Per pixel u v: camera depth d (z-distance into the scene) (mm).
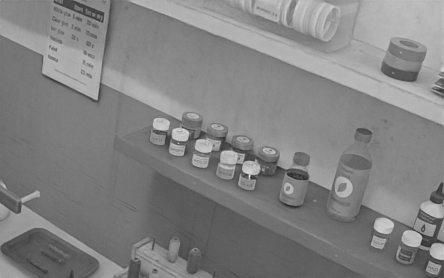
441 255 1227
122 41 1713
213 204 1666
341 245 1305
